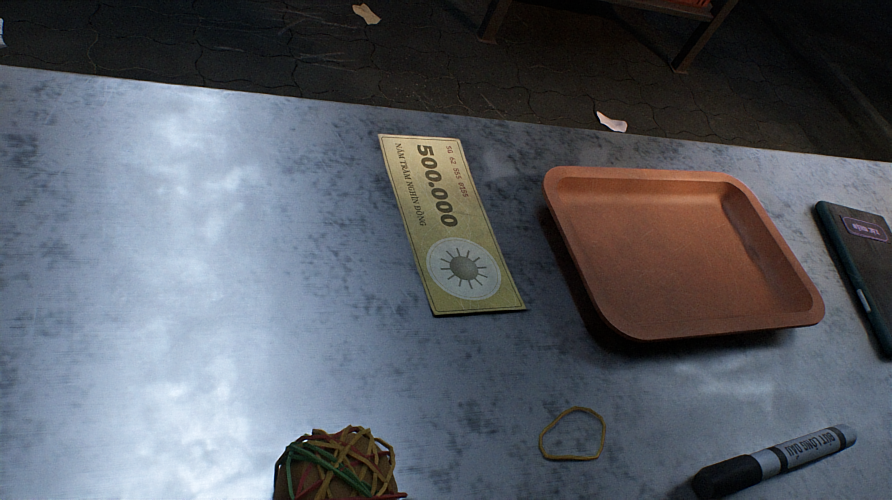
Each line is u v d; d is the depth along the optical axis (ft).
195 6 5.768
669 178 1.834
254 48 5.706
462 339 1.376
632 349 1.515
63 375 1.076
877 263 1.989
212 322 1.215
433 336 1.357
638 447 1.365
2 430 1.002
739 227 1.899
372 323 1.327
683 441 1.412
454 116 1.788
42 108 1.363
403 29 6.591
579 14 7.960
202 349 1.179
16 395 1.036
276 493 0.976
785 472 1.455
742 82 8.336
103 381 1.092
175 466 1.053
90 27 5.218
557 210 1.604
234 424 1.122
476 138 1.765
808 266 1.926
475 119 1.810
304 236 1.395
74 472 1.002
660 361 1.522
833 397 1.643
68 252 1.201
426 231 1.515
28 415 1.026
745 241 1.874
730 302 1.706
